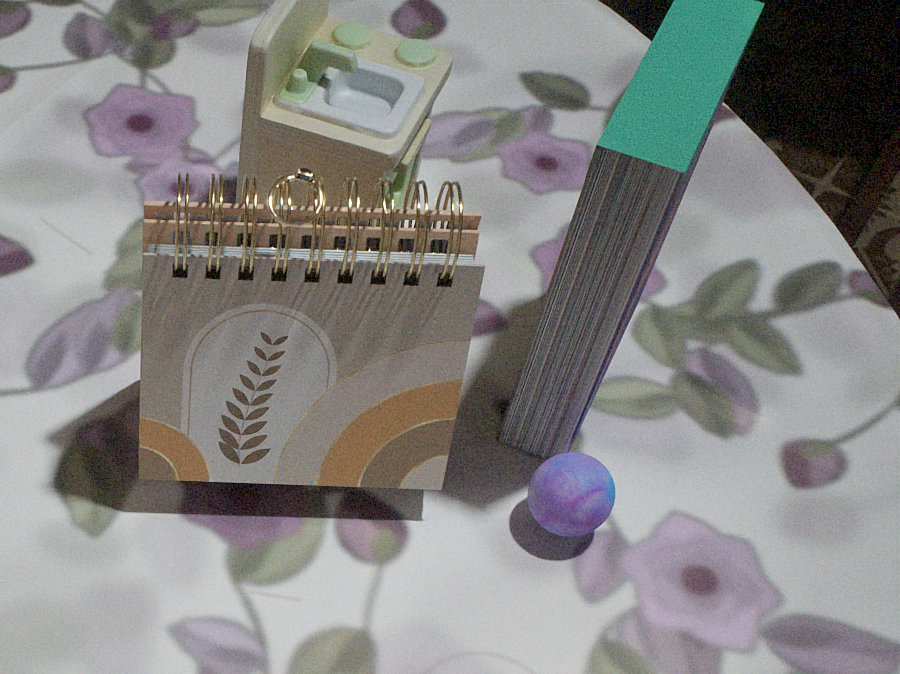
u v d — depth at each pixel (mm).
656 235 496
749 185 696
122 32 785
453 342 533
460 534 588
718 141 712
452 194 500
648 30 2022
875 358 628
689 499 597
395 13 793
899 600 562
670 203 484
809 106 1923
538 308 662
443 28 785
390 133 584
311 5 604
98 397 632
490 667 551
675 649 555
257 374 545
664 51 511
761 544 584
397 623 563
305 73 592
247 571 577
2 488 602
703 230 690
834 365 633
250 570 578
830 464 606
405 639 558
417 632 560
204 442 567
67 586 574
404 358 538
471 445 615
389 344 534
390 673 550
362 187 600
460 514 593
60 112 745
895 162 1577
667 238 688
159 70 765
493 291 668
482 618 564
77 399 631
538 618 564
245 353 539
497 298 666
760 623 562
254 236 502
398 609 567
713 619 563
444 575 576
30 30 786
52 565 580
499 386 634
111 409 628
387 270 514
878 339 634
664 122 488
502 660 553
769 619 563
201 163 722
